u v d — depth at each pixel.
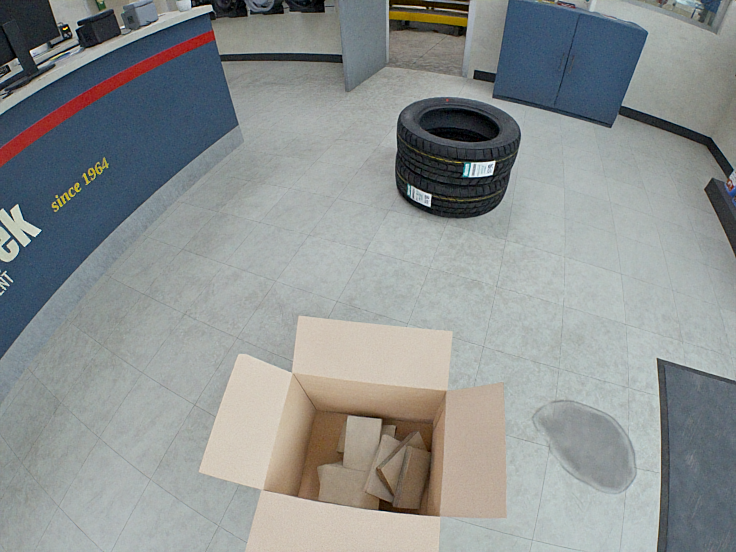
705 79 2.123
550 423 1.053
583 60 2.177
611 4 2.064
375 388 0.849
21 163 0.921
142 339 1.235
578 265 1.501
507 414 1.080
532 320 1.314
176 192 1.797
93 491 0.846
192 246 1.571
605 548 0.787
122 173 1.414
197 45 1.547
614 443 0.993
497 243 1.582
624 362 1.184
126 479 0.891
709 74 2.076
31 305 1.099
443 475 0.684
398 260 1.509
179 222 1.689
